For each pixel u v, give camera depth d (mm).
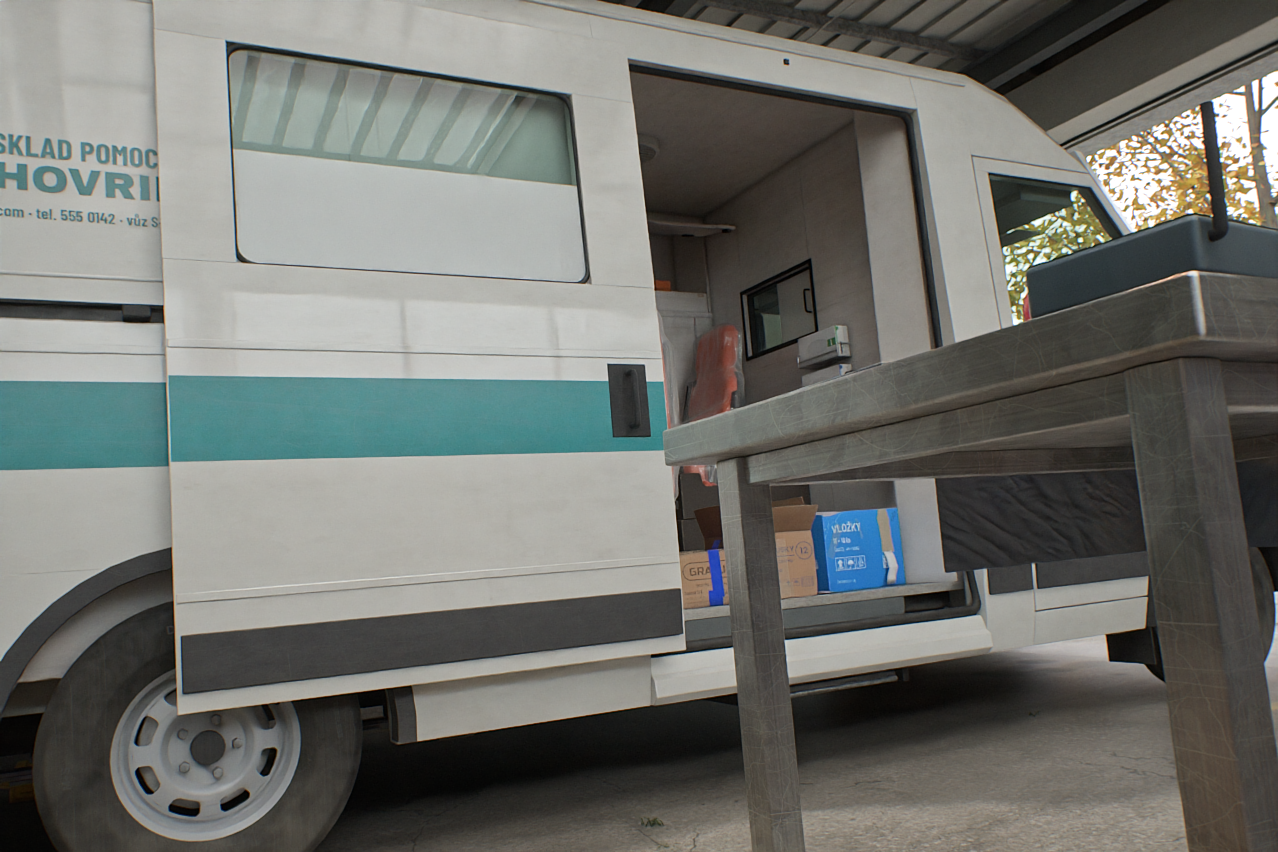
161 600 2383
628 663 2786
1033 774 2903
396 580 2428
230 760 2366
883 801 2735
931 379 730
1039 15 6422
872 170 3795
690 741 3824
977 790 2773
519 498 2604
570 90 2888
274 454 2341
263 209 2443
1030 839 2302
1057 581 3566
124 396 2291
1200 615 595
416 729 2482
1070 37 6128
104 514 2242
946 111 3719
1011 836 2336
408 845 2661
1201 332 552
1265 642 4092
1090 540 1372
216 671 2217
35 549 2172
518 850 2535
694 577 3139
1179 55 5787
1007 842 2293
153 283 2361
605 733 4145
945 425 782
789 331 4432
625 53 3002
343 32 2606
